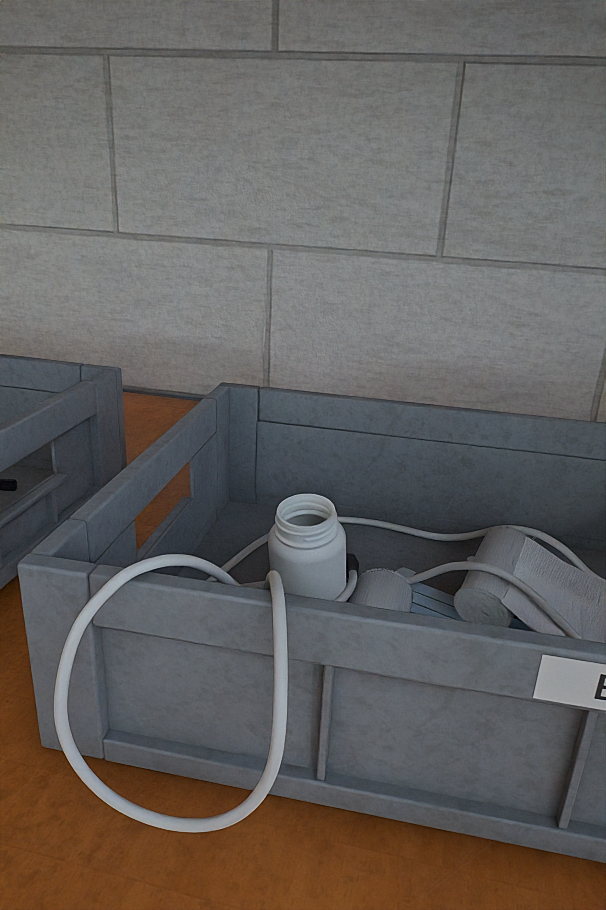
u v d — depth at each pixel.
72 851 0.312
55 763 0.356
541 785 0.308
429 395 0.845
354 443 0.568
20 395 0.630
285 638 0.274
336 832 0.327
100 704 0.335
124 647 0.326
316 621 0.289
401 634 0.283
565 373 0.798
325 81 0.744
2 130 0.847
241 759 0.334
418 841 0.325
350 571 0.449
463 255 0.776
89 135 0.824
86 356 0.935
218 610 0.297
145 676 0.331
